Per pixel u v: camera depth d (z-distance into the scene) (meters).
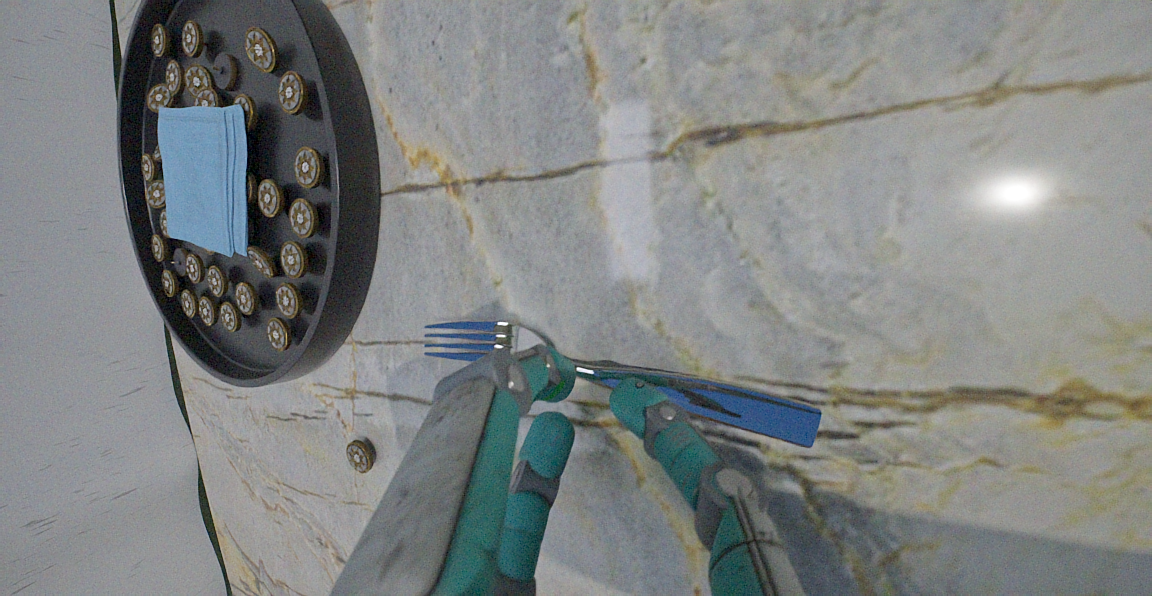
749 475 0.088
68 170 0.302
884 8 0.110
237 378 0.255
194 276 0.272
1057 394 0.105
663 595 0.170
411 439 0.225
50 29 0.289
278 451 0.295
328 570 0.291
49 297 0.280
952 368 0.115
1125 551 0.102
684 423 0.111
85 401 0.307
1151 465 0.097
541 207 0.168
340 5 0.201
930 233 0.113
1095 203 0.097
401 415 0.226
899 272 0.118
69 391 0.297
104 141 0.325
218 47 0.236
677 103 0.139
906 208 0.115
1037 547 0.111
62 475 0.283
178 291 0.295
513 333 0.180
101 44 0.320
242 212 0.229
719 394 0.143
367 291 0.221
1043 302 0.104
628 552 0.174
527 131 0.165
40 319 0.276
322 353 0.229
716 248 0.140
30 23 0.278
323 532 0.285
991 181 0.106
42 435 0.282
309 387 0.263
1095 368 0.101
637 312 0.156
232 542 0.363
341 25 0.203
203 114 0.227
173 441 0.352
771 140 0.128
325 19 0.192
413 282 0.206
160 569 0.347
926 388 0.119
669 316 0.151
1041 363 0.106
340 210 0.186
